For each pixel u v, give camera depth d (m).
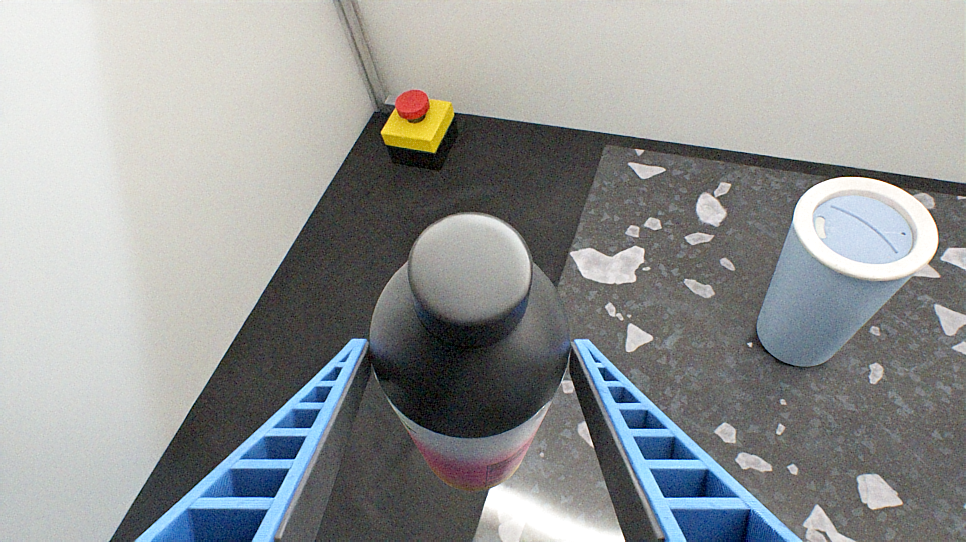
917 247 0.409
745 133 0.670
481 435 0.147
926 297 0.564
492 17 0.660
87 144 0.454
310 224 0.733
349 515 0.534
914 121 0.589
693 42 0.601
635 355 0.576
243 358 0.641
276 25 0.616
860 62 0.560
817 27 0.547
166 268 0.549
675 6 0.577
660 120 0.696
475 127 0.783
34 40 0.404
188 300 0.583
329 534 0.528
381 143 0.793
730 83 0.625
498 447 0.169
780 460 0.505
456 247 0.122
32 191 0.424
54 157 0.433
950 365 0.527
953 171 0.619
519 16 0.647
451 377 0.136
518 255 0.121
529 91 0.729
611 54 0.646
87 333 0.488
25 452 0.459
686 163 0.696
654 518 0.090
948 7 0.496
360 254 0.695
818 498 0.485
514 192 0.712
